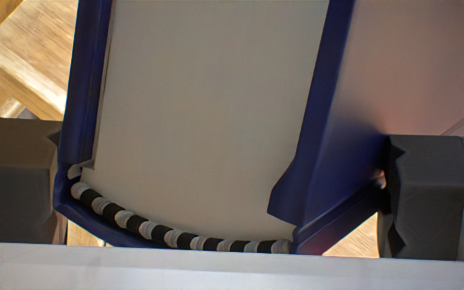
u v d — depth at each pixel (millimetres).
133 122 158
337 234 163
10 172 159
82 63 156
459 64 204
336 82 143
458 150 168
